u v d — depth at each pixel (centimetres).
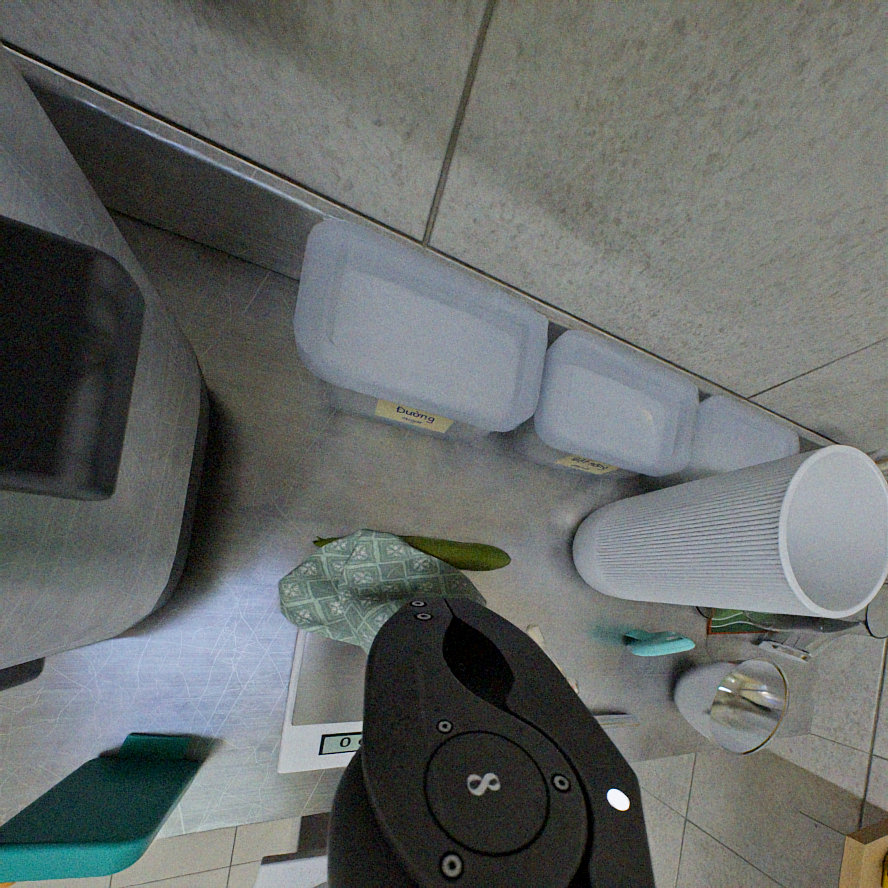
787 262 22.0
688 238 21.1
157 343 14.7
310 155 18.6
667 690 41.9
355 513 27.1
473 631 12.1
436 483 29.4
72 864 15.6
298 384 25.1
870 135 15.9
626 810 6.3
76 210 10.0
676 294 25.0
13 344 7.6
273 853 104.1
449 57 14.7
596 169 18.1
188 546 21.5
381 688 8.4
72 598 12.5
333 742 25.4
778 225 19.9
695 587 23.5
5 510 9.2
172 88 16.4
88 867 15.8
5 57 8.1
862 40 13.3
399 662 9.4
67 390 8.0
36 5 14.3
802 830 58.5
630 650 36.8
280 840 104.7
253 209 20.0
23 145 8.3
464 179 19.1
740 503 19.8
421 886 5.4
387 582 24.1
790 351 29.4
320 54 14.9
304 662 23.7
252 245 22.2
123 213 20.9
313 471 25.8
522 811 6.1
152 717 22.8
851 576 23.5
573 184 18.8
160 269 21.8
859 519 23.6
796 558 26.9
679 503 23.7
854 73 14.1
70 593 12.3
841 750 55.6
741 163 17.3
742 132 16.2
